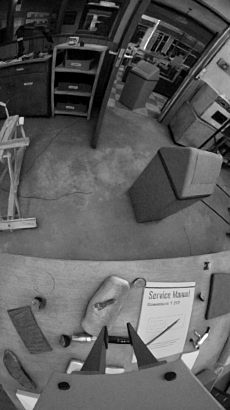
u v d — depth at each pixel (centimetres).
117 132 162.7
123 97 179.2
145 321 34.4
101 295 29.8
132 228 130.1
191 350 35.0
